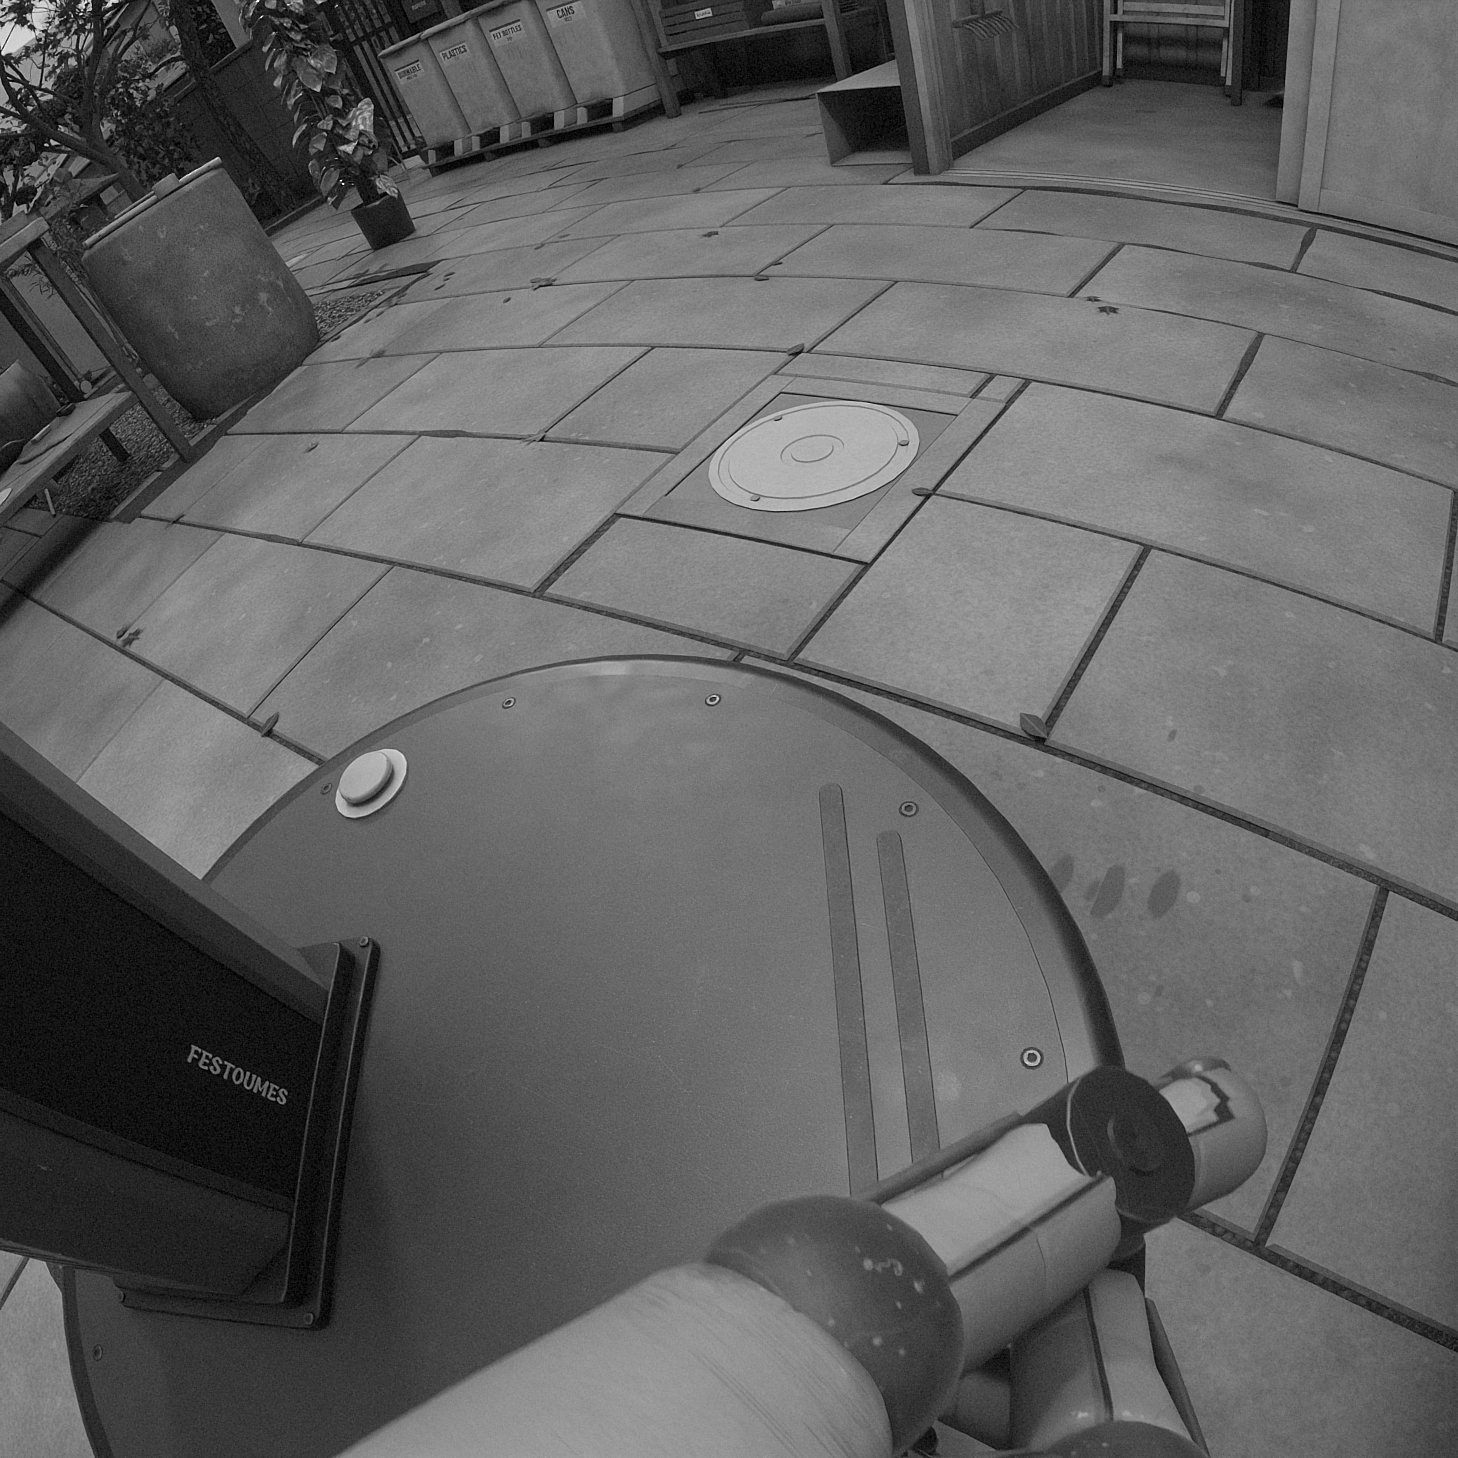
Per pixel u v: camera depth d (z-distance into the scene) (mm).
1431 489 737
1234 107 1630
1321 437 808
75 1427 560
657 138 2320
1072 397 922
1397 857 560
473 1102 334
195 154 4290
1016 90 1630
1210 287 1031
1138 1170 74
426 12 2674
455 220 2276
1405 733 606
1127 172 1362
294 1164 314
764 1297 53
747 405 1051
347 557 1104
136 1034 246
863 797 363
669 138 2273
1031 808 651
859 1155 291
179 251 1362
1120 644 711
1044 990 305
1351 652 655
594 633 867
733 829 370
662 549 917
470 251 1933
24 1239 204
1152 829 619
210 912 290
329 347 1769
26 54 2783
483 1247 304
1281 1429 412
